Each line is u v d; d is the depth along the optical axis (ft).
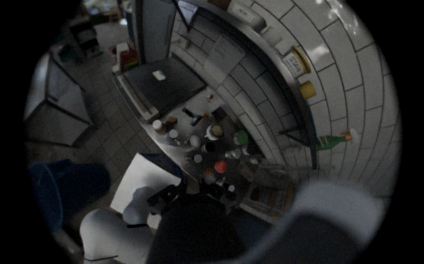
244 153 2.244
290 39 0.458
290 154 1.660
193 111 1.824
